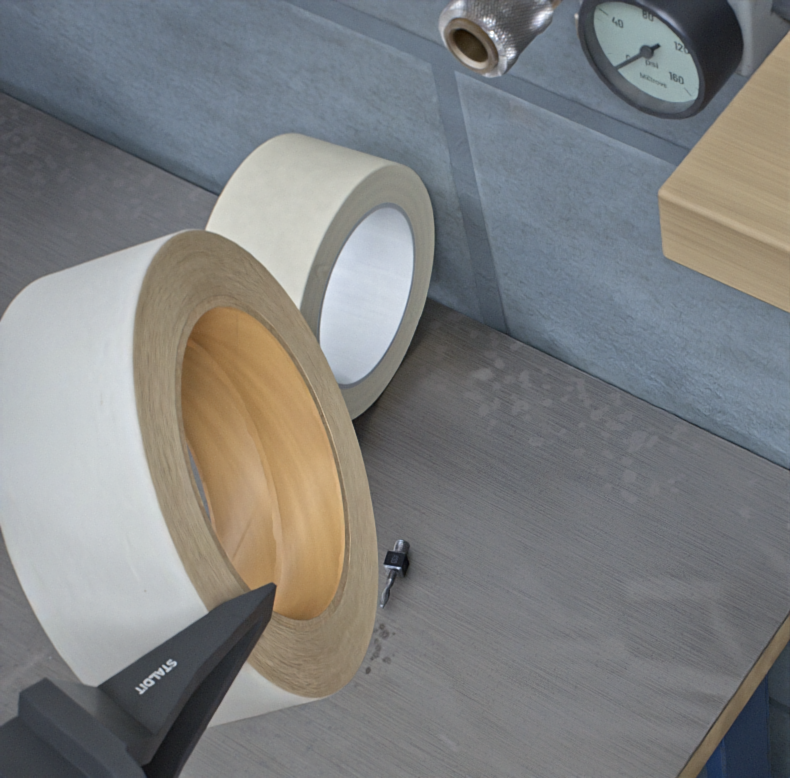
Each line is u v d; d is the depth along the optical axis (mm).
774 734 1069
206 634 391
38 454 408
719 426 847
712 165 375
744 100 384
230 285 459
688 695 764
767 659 791
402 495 827
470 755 757
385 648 787
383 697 775
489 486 826
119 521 403
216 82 873
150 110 931
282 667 435
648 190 742
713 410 840
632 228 769
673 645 777
